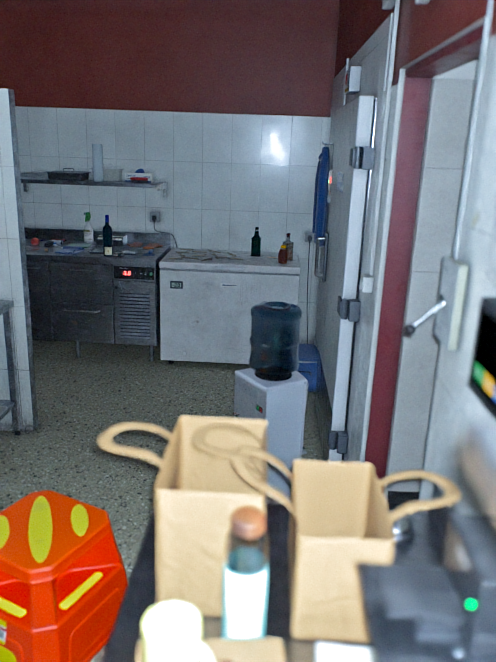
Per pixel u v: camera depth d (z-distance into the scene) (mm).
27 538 2070
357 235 2868
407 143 2286
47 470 3302
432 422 1581
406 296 2448
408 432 2590
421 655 696
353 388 3002
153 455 1157
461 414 1353
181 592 1122
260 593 1012
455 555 761
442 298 1451
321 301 5037
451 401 1430
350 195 2836
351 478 1286
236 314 4749
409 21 2132
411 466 2639
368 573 827
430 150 2247
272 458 1201
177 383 4554
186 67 4932
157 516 1077
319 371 4005
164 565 1103
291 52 4861
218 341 4822
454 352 1424
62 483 3183
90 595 2096
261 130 5040
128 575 2528
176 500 1066
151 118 5055
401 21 2274
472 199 1347
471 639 692
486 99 1287
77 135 5124
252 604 1009
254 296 4699
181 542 1090
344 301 2928
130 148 5134
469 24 1451
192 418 1351
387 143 2403
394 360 2542
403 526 1362
